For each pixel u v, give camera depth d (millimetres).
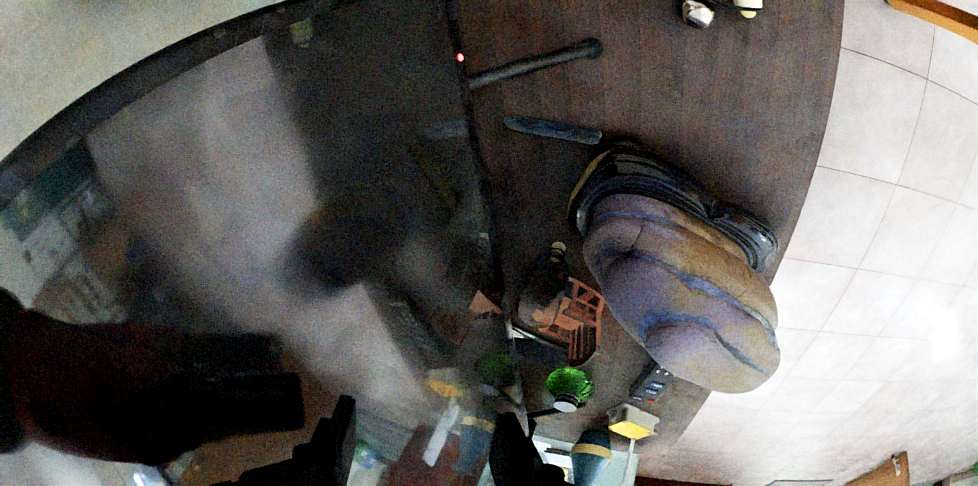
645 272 246
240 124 106
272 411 130
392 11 168
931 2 207
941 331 684
